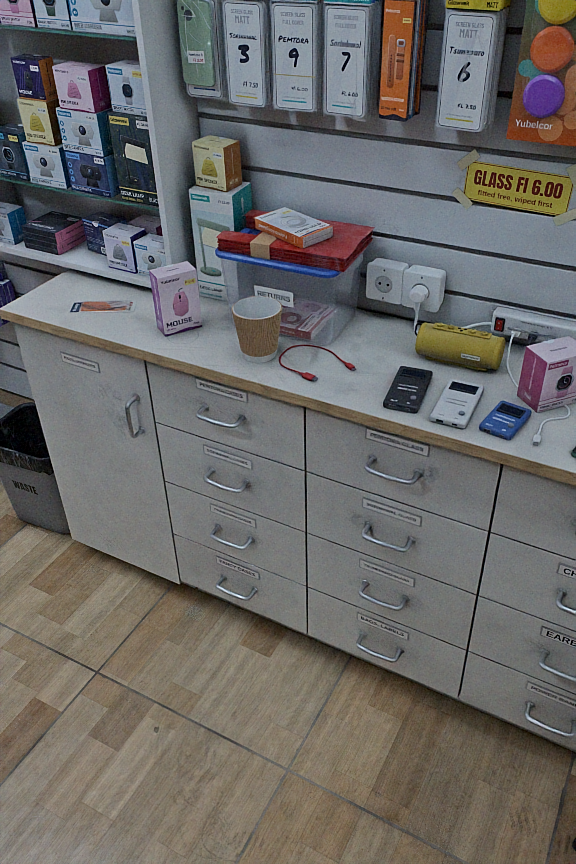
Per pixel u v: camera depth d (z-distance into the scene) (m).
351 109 1.449
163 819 1.693
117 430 1.874
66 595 2.215
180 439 1.773
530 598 1.508
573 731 1.622
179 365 1.608
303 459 1.608
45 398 1.949
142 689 1.957
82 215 2.050
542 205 1.440
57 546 2.376
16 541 2.398
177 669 2.002
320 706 1.904
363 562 1.691
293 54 1.445
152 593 2.212
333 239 1.560
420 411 1.431
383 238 1.639
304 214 1.701
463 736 1.831
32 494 2.338
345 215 1.653
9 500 2.555
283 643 2.058
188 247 1.800
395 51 1.335
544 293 1.531
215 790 1.741
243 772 1.773
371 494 1.566
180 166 1.690
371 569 1.691
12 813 1.715
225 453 1.719
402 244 1.624
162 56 1.542
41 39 1.805
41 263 2.221
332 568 1.759
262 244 1.548
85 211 2.037
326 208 1.666
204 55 1.532
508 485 1.383
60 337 1.783
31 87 1.712
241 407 1.614
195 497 1.868
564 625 1.503
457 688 1.774
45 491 2.294
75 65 1.651
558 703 1.634
